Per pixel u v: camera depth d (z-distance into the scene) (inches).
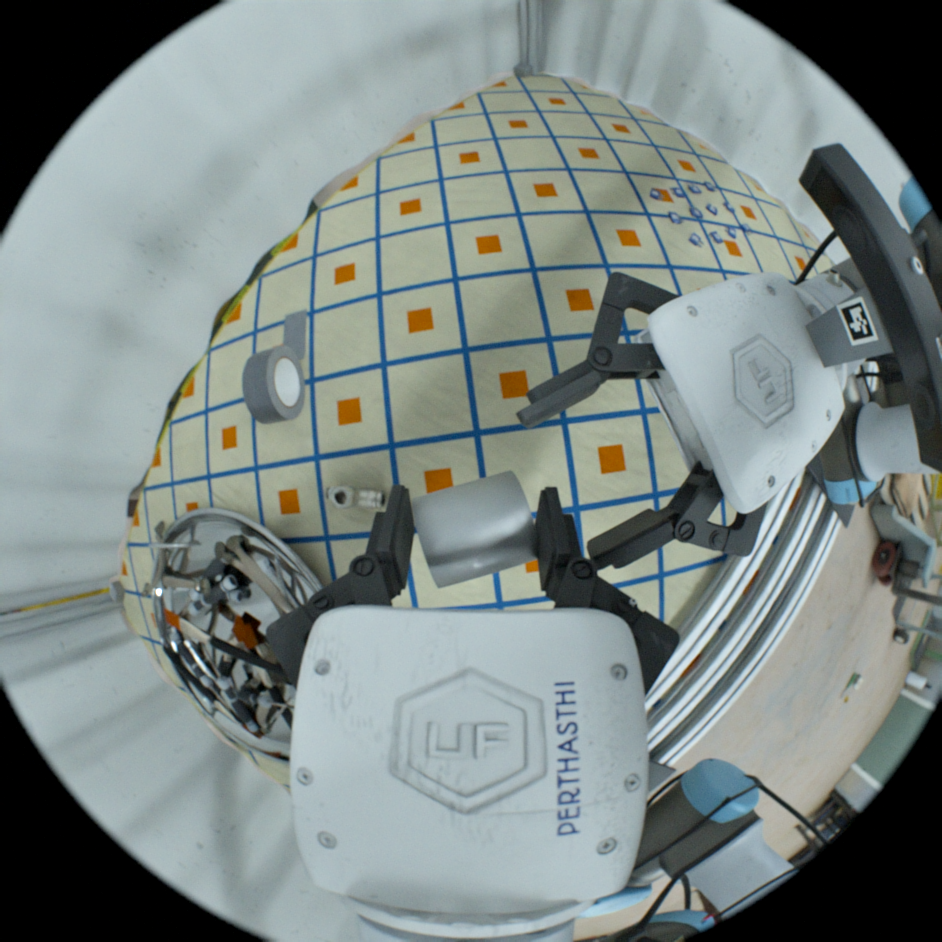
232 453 15.17
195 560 15.07
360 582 4.92
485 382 14.43
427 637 3.73
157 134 4.53
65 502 10.04
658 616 13.45
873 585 35.70
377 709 3.02
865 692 32.40
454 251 14.82
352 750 2.63
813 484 12.12
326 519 14.65
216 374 15.49
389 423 14.63
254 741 13.84
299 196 14.44
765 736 36.48
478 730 2.87
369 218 15.27
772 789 33.80
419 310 14.78
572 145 14.75
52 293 4.58
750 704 37.71
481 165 15.02
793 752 34.61
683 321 5.12
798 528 11.89
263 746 13.74
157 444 26.11
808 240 13.36
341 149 13.91
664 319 5.19
